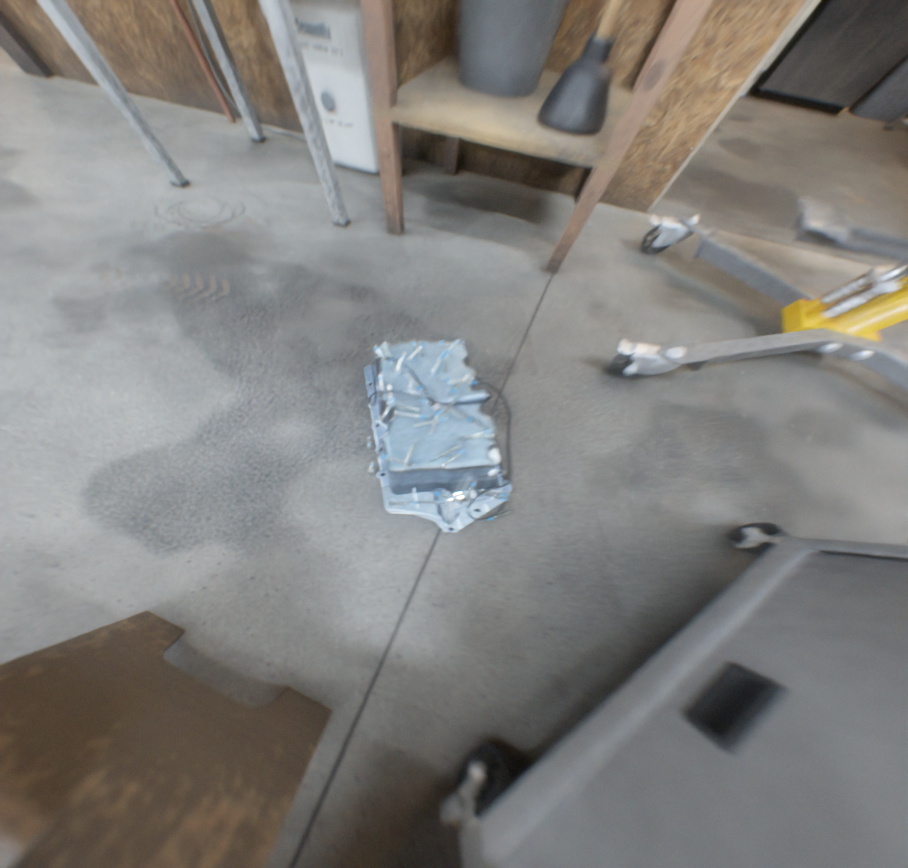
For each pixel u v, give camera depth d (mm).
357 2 622
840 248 503
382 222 819
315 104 568
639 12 614
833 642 281
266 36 795
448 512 447
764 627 329
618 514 511
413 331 655
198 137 934
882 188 1191
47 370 541
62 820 188
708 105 707
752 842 195
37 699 246
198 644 388
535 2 492
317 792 339
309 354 604
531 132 550
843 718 229
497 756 351
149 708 277
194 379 558
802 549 394
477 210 883
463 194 916
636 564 477
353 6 615
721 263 753
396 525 473
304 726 330
